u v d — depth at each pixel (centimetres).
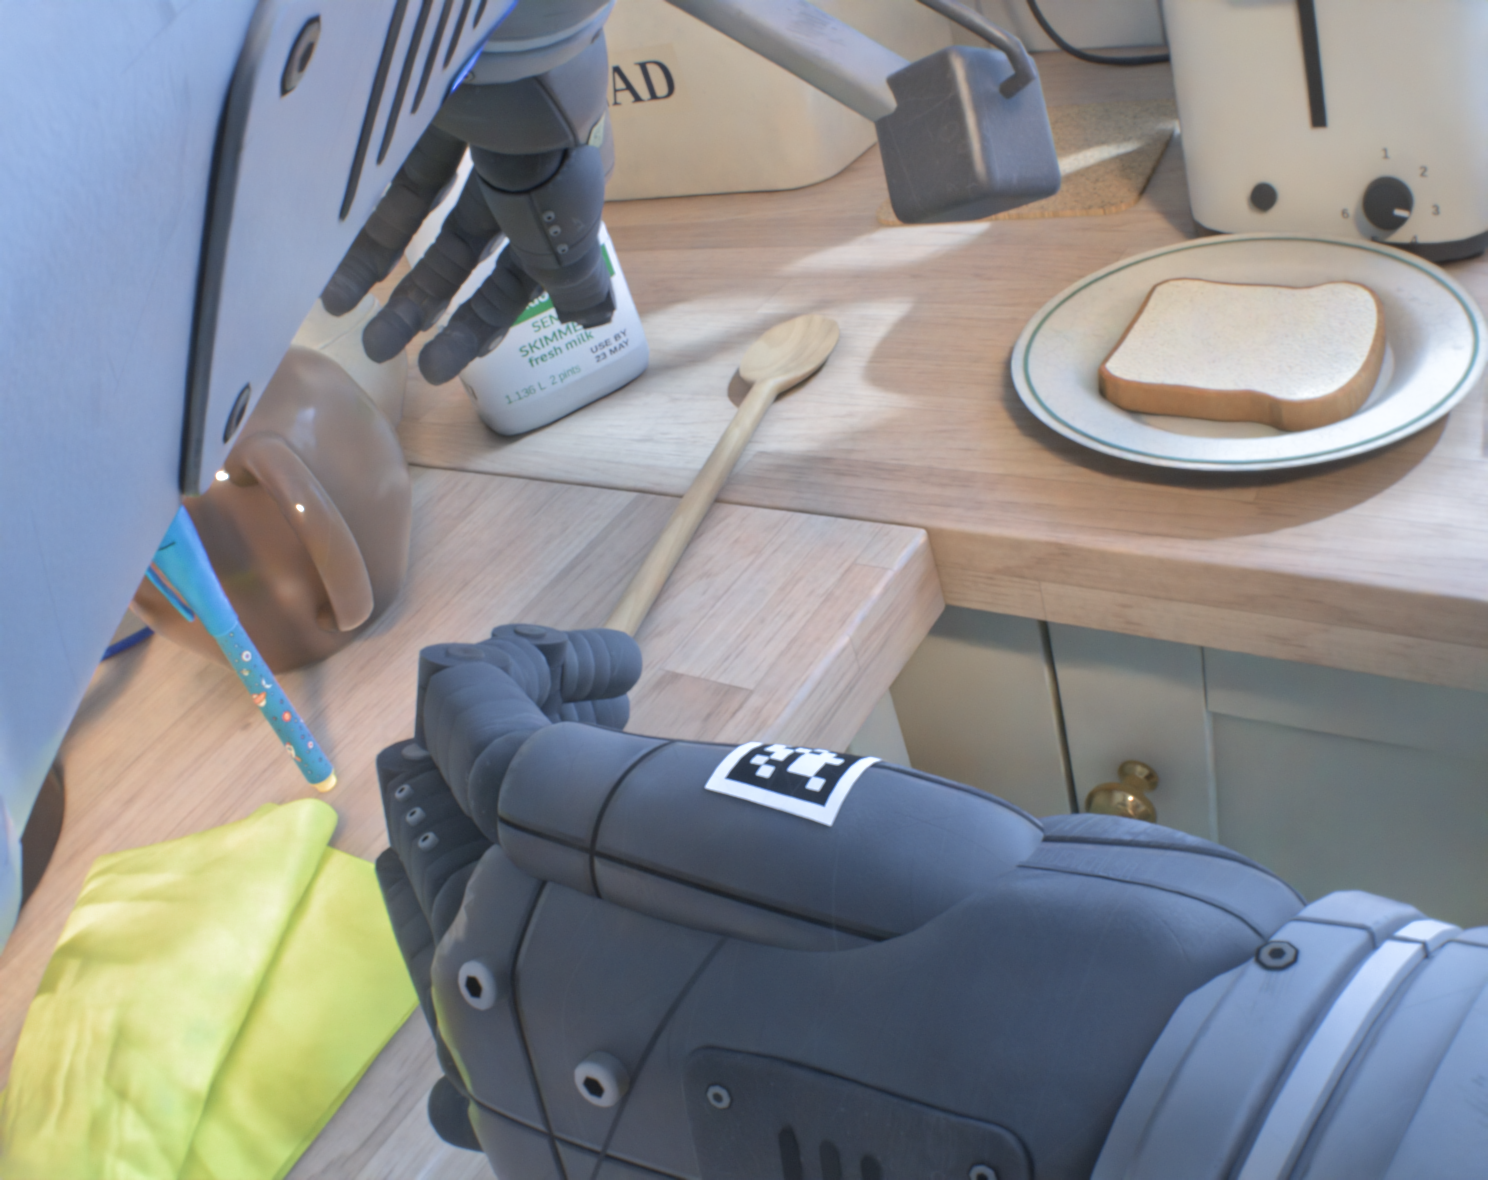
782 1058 12.4
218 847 39.7
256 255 6.6
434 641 51.4
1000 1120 11.0
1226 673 49.3
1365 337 45.9
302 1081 34.0
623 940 13.6
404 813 18.0
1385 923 10.6
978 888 12.1
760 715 41.9
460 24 9.5
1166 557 42.3
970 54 19.0
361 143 8.0
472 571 55.0
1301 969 10.0
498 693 16.6
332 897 40.1
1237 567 40.8
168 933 36.4
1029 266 63.5
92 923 38.0
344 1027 35.3
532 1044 14.2
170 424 6.6
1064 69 90.1
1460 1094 8.0
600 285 34.4
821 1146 12.1
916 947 12.0
